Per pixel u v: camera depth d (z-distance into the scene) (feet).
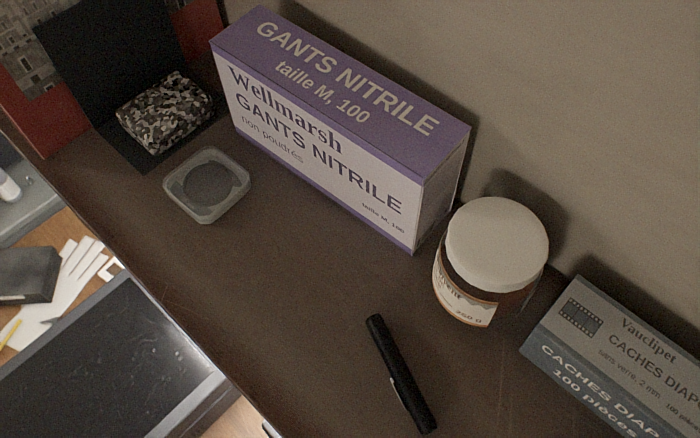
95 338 3.012
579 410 1.390
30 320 3.476
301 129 1.537
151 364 2.933
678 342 1.423
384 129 1.373
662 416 1.205
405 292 1.563
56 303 3.532
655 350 1.281
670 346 1.285
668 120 1.038
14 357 2.966
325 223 1.684
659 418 1.203
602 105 1.123
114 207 1.726
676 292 1.313
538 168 1.380
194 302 1.557
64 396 2.854
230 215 1.704
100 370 2.921
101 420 2.789
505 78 1.265
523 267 1.280
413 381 1.391
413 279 1.583
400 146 1.344
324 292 1.567
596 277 1.493
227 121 1.901
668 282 1.311
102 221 1.700
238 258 1.627
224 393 3.005
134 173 1.792
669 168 1.105
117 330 3.033
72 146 1.854
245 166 1.800
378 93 1.438
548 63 1.152
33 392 2.867
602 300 1.346
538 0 1.072
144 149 1.837
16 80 1.596
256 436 3.105
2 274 3.462
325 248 1.639
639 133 1.102
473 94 1.377
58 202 3.997
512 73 1.241
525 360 1.458
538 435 1.361
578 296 1.353
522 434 1.363
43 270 3.472
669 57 0.959
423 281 1.579
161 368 2.921
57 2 1.552
